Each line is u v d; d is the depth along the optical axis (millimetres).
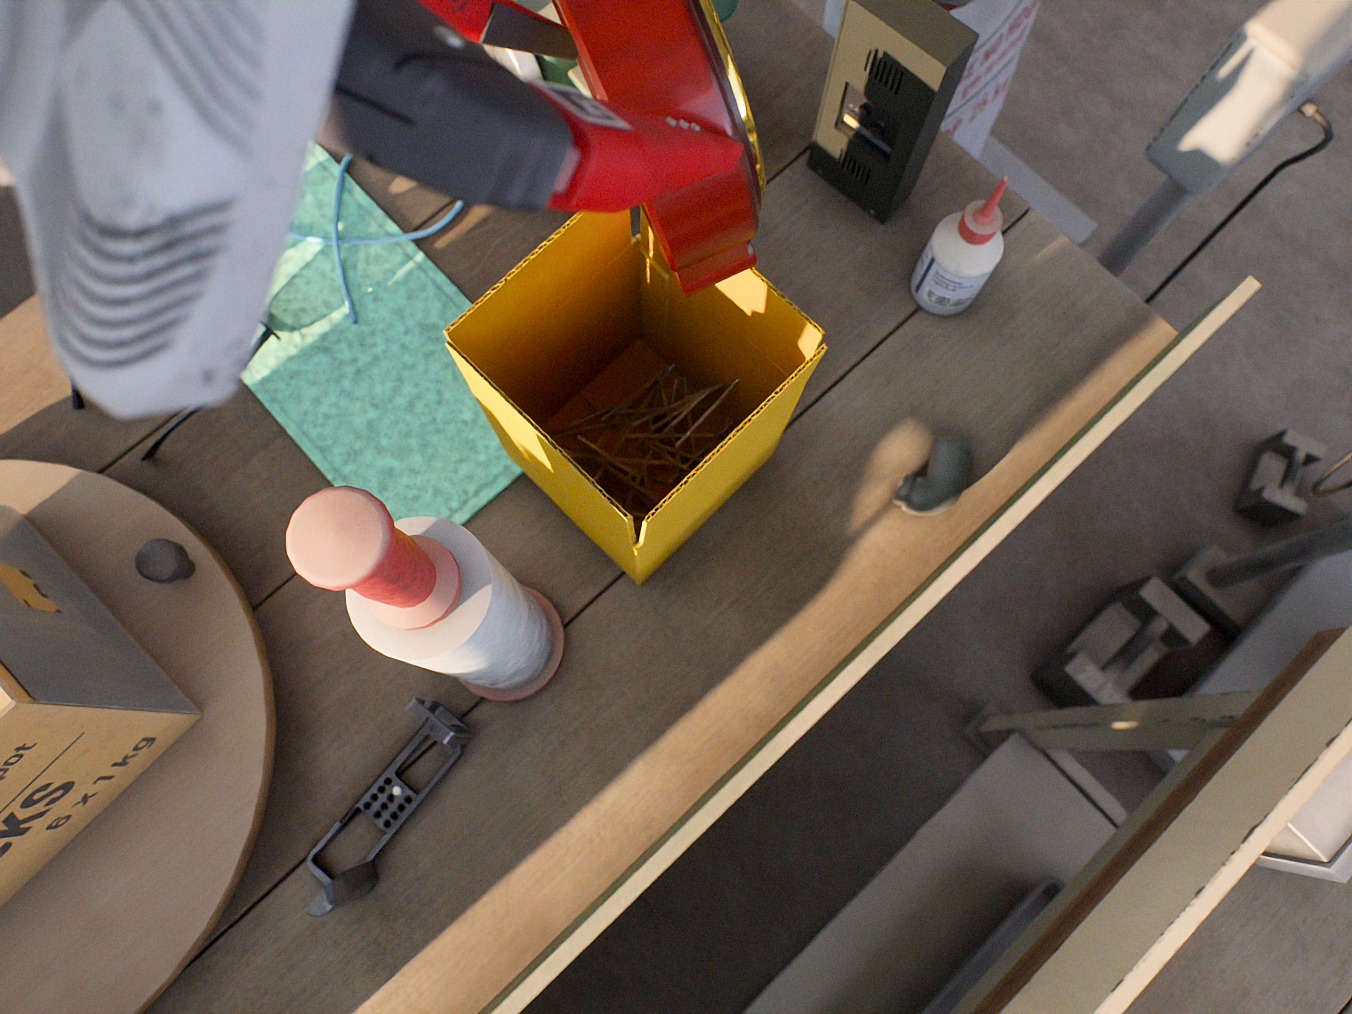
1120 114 1848
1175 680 1559
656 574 741
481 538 750
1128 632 1526
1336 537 1234
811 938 1460
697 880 1483
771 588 737
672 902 1475
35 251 136
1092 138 1834
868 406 777
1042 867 1298
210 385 144
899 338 793
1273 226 1780
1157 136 923
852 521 751
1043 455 764
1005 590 1601
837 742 1537
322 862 687
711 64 289
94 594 687
